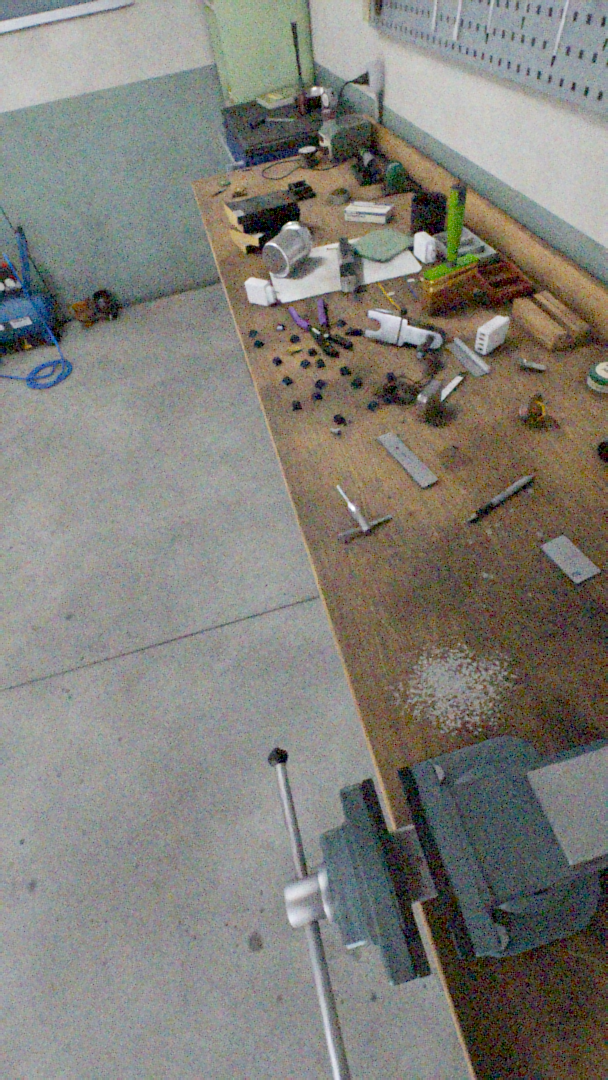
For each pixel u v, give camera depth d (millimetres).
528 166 1022
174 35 2308
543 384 864
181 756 1436
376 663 597
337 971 1109
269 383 969
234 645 1630
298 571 1774
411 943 325
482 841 372
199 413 2409
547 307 950
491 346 927
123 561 1907
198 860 1273
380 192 1478
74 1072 1064
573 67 813
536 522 691
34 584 1894
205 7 2243
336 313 1095
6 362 2950
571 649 577
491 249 1133
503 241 1140
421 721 550
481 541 683
